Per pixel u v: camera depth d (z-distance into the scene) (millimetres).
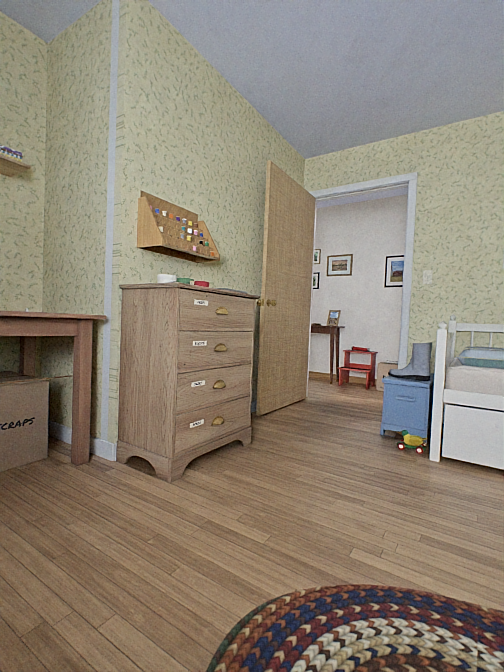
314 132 3004
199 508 1376
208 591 955
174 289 1565
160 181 1960
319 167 3412
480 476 1797
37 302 2173
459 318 2771
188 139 2126
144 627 836
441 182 2834
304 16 1880
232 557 1098
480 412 1865
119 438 1790
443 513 1416
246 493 1514
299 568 1061
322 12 1852
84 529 1210
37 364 2193
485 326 2629
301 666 749
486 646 815
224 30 1992
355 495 1537
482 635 844
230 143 2474
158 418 1628
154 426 1644
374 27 1931
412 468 1863
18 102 2026
